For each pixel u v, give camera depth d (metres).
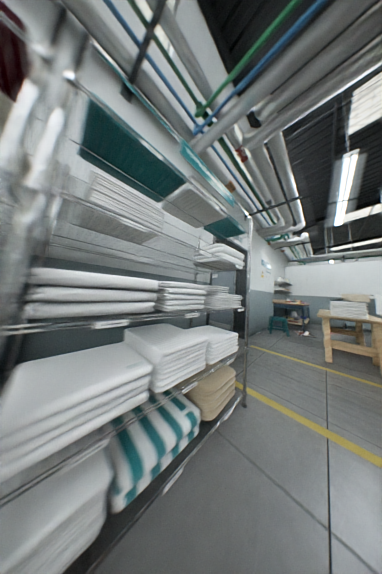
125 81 0.434
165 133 1.330
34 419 0.287
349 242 8.992
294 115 1.065
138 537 0.419
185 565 0.381
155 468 0.487
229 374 0.884
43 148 0.294
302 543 0.427
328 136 3.335
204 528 0.443
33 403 0.309
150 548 0.403
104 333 0.895
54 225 0.719
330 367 1.572
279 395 1.069
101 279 0.381
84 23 0.820
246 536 0.433
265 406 0.953
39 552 0.295
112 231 0.528
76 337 0.794
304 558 0.402
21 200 0.669
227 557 0.396
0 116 0.284
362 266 3.903
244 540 0.426
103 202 0.393
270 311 3.635
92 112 0.407
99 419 0.373
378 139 3.416
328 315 1.794
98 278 0.377
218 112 1.107
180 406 0.688
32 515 0.310
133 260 1.023
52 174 0.719
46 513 0.315
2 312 0.248
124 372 0.444
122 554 0.391
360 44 0.760
